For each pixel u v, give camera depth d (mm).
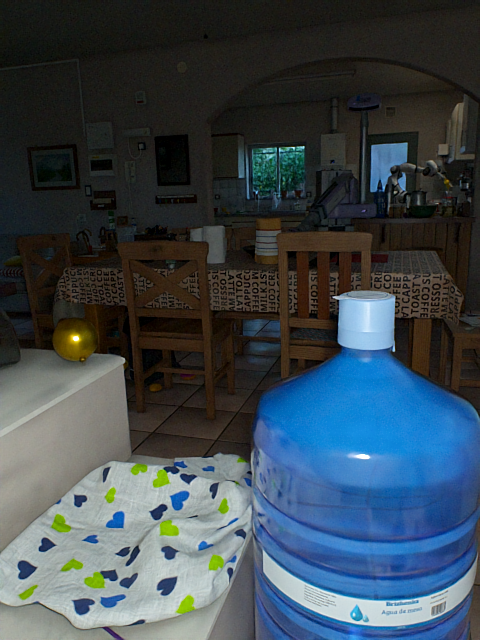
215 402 2859
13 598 543
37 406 650
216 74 4753
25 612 540
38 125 5426
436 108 7356
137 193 5270
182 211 5169
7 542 606
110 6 3848
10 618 533
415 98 7406
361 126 3426
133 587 554
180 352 3825
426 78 6511
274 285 2420
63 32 4401
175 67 4851
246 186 8441
